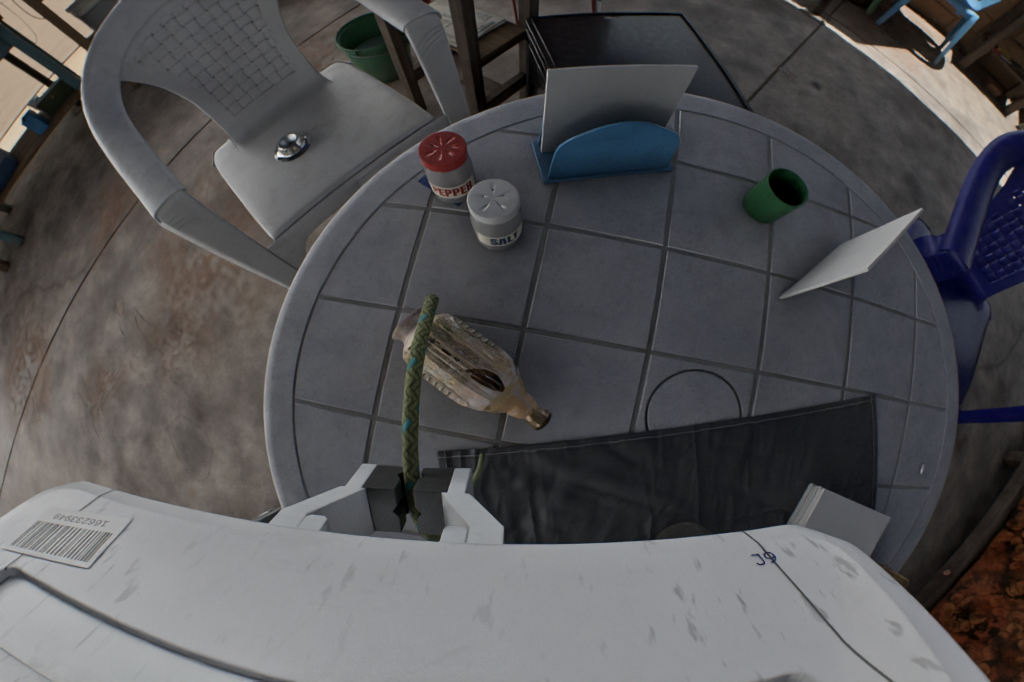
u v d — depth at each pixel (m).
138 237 1.097
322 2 1.182
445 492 0.104
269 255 0.673
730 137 0.363
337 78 0.689
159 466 1.033
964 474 1.014
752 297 0.350
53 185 1.132
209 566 0.055
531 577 0.062
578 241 0.354
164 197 0.419
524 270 0.352
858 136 1.119
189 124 1.134
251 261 0.651
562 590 0.059
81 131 1.156
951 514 1.002
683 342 0.346
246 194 0.661
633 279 0.351
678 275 0.351
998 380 1.042
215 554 0.059
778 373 0.344
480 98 0.868
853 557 0.055
